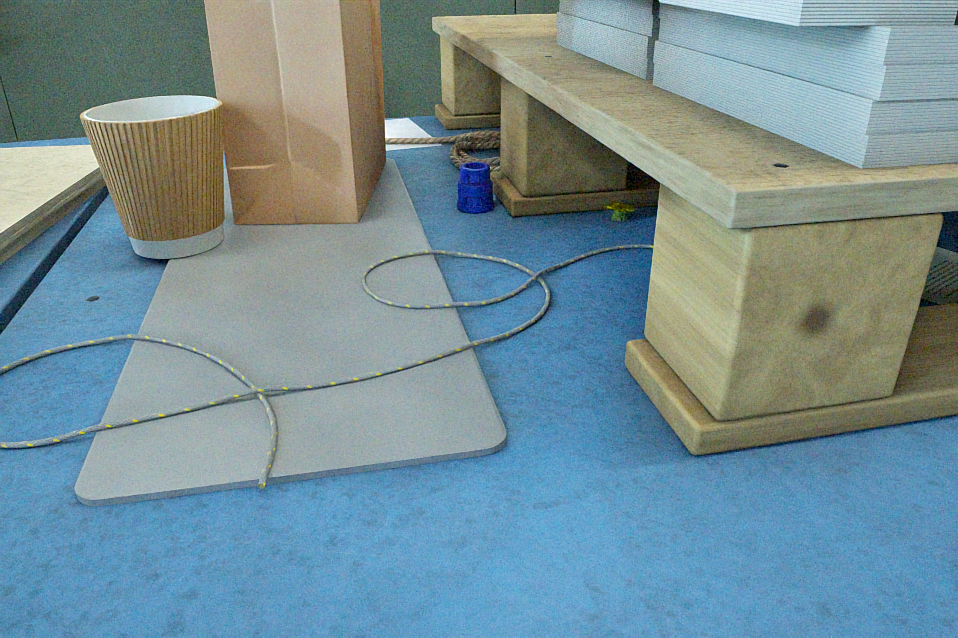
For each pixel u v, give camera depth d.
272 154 0.617
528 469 0.348
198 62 1.895
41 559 0.297
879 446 0.360
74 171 0.731
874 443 0.362
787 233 0.306
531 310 0.497
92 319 0.490
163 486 0.332
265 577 0.289
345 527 0.314
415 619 0.271
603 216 0.664
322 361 0.431
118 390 0.404
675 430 0.368
